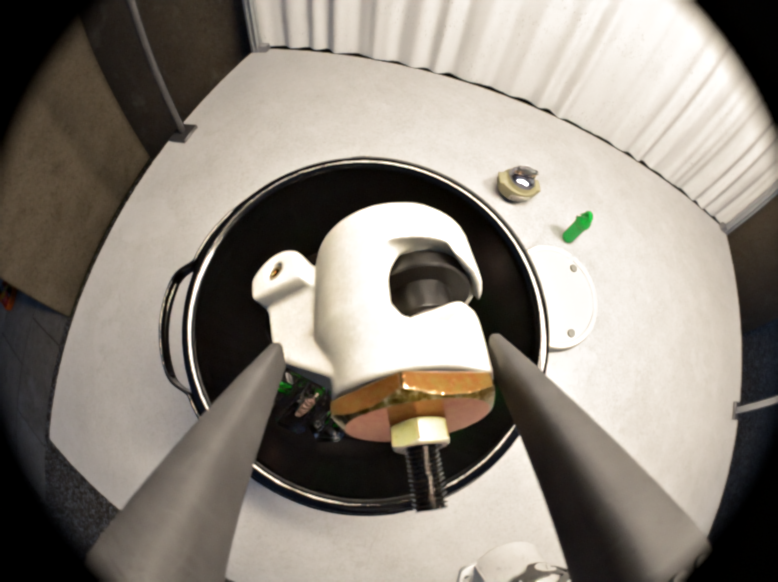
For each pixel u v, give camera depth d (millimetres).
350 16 694
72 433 388
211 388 234
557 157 733
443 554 413
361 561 400
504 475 471
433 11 629
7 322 1129
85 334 472
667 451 487
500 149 715
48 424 1007
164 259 549
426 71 809
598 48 538
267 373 100
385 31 716
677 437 499
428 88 776
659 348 575
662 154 724
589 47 557
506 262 302
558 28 554
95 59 825
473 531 431
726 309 645
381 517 434
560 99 754
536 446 73
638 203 722
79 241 1272
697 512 412
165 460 54
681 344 585
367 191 339
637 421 513
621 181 742
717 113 465
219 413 74
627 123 707
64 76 671
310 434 365
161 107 1231
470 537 427
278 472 212
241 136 669
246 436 77
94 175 1246
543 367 251
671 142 667
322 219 364
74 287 1295
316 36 773
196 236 572
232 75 761
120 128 1312
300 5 673
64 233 1125
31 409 989
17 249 758
